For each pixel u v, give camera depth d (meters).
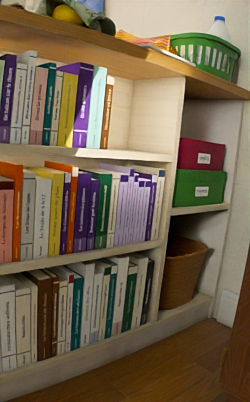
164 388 0.834
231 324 1.189
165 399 0.789
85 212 0.780
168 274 1.073
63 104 0.689
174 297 1.114
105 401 0.765
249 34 1.100
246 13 1.098
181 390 0.828
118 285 0.897
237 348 0.674
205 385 0.852
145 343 1.026
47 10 0.625
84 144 0.743
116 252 0.853
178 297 1.131
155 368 0.923
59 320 0.784
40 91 0.648
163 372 0.906
